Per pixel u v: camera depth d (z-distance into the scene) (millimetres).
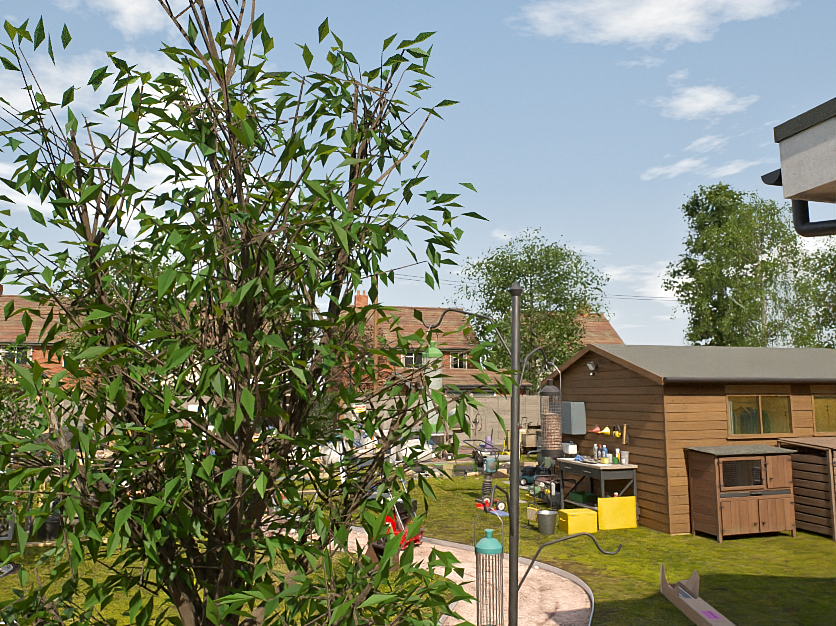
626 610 5605
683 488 8736
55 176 1153
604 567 7031
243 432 1040
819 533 8621
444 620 5564
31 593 1050
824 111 2674
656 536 8536
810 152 2750
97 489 1030
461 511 10425
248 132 979
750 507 8304
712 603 5796
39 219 1181
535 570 7159
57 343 1244
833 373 9791
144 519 1048
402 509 8208
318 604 1433
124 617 5467
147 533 963
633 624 5272
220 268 1150
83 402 1192
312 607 995
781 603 5755
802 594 5990
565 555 7548
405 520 8387
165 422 951
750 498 8341
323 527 1036
